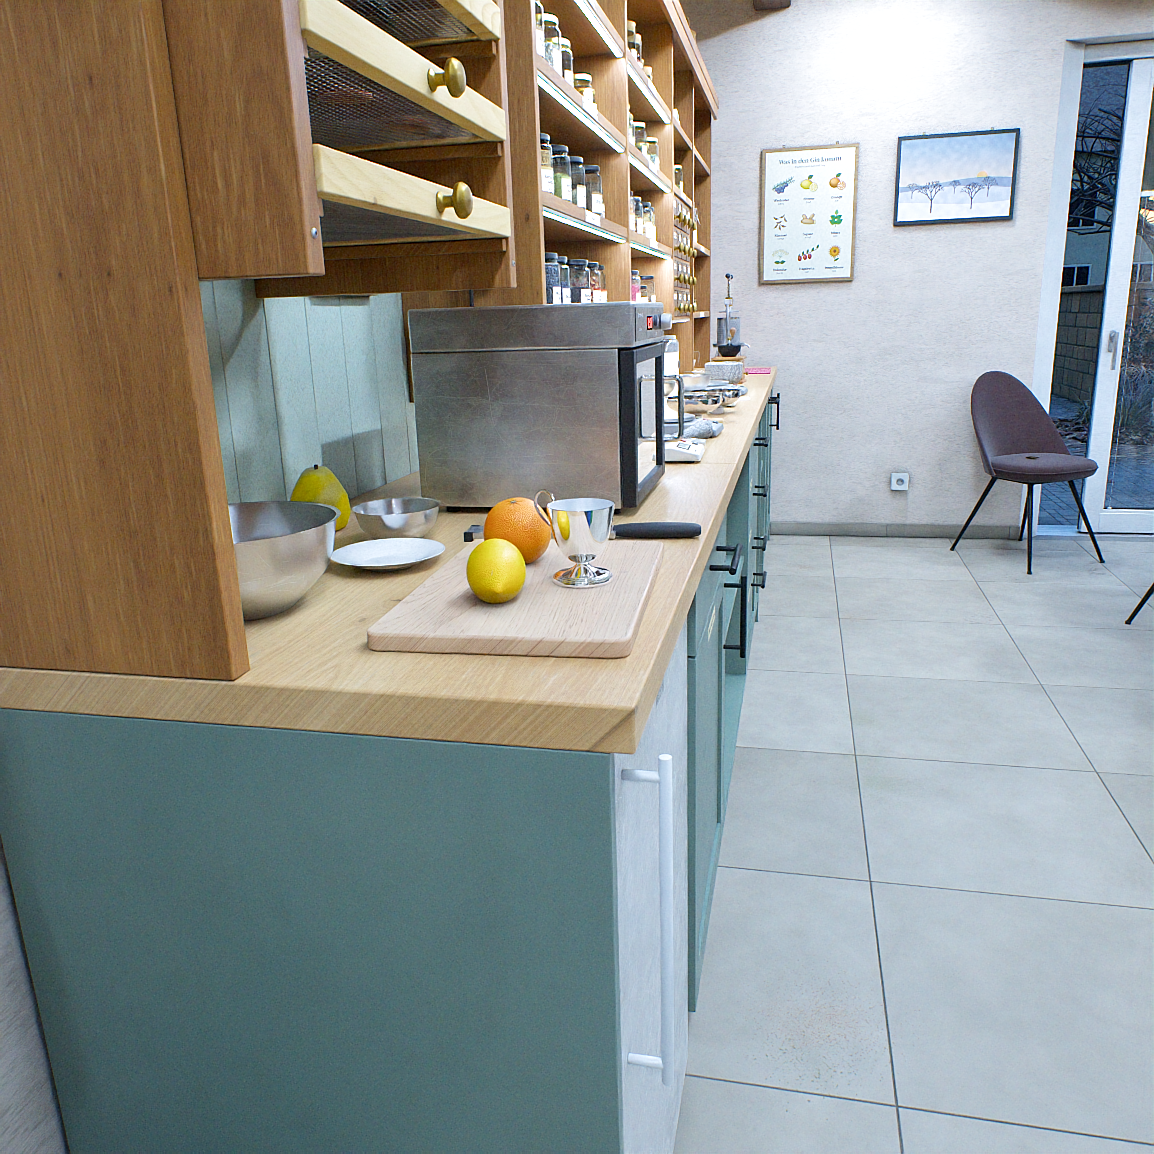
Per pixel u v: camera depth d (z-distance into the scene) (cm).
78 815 85.4
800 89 448.9
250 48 66.4
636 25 313.1
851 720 277.9
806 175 456.9
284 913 83.0
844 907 191.3
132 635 78.7
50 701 82.6
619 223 246.4
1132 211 443.5
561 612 87.2
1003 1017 160.5
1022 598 385.4
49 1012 93.1
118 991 90.2
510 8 155.2
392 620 86.5
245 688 77.5
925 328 464.3
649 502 145.4
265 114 67.4
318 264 71.1
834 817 225.1
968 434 472.8
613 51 230.1
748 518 270.9
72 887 87.9
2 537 79.0
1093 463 421.9
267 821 80.7
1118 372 463.1
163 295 69.8
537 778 73.5
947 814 224.8
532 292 166.7
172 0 66.8
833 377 480.1
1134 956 174.3
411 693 74.2
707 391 273.9
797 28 442.5
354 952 82.3
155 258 69.2
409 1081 84.9
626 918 86.4
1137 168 438.6
